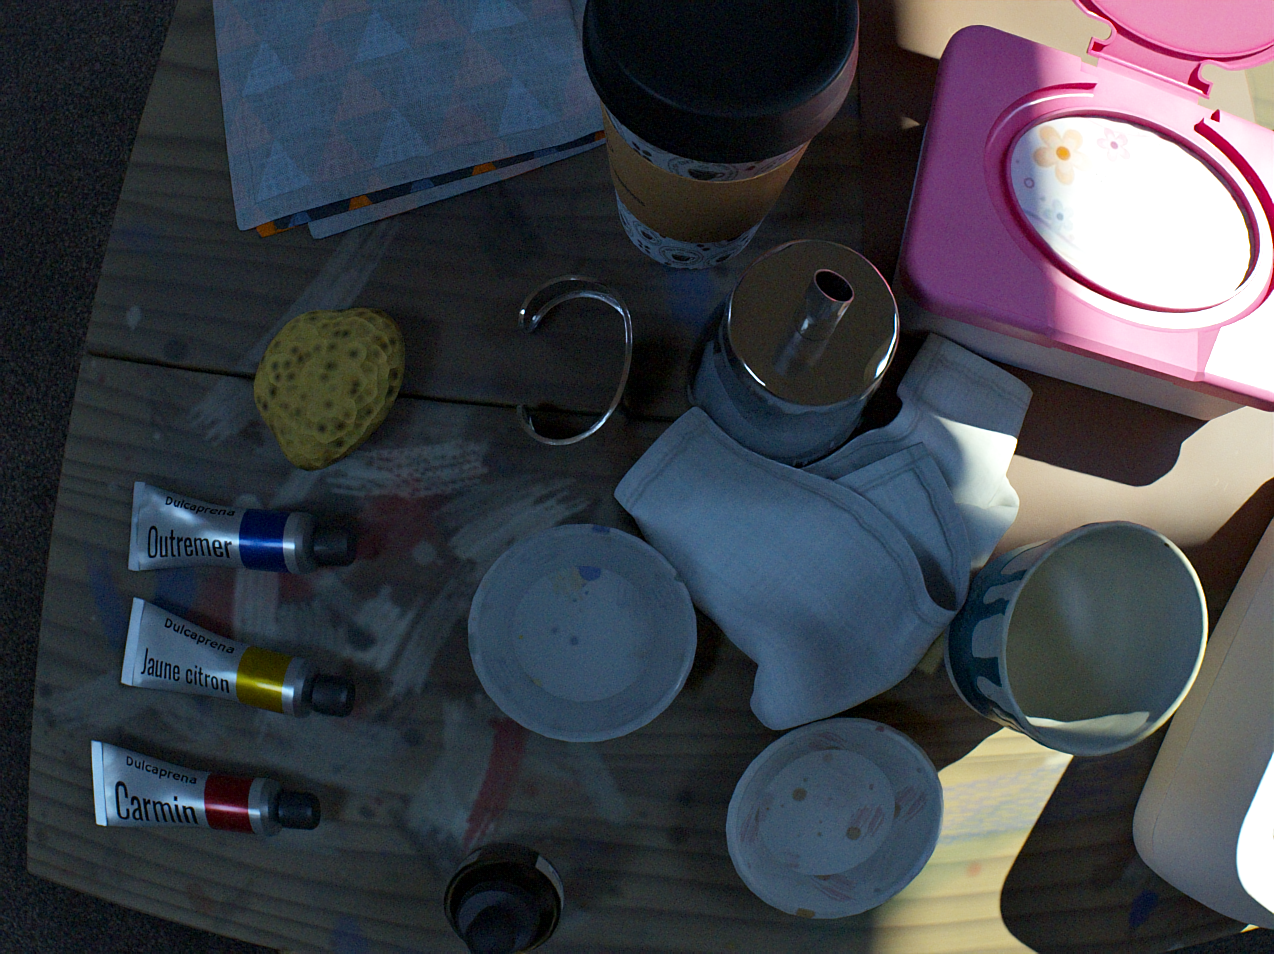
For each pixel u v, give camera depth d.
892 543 0.372
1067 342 0.361
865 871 0.332
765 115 0.299
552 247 0.445
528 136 0.461
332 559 0.371
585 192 0.455
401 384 0.420
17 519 1.091
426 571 0.390
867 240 0.446
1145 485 0.401
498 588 0.371
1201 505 0.397
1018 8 0.497
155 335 0.425
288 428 0.384
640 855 0.344
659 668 0.364
